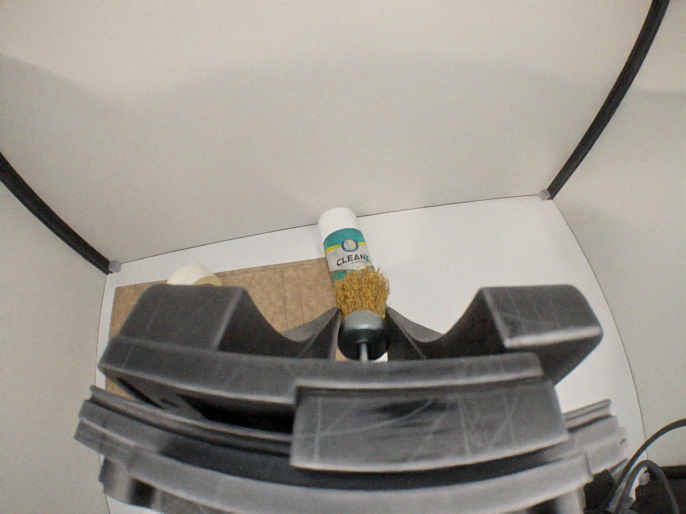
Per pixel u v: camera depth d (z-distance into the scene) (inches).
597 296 15.61
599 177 14.47
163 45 6.66
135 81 7.37
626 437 10.27
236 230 17.08
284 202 15.87
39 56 4.16
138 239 15.23
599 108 11.98
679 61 4.76
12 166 6.93
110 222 13.16
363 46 8.75
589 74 9.76
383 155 14.19
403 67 9.79
